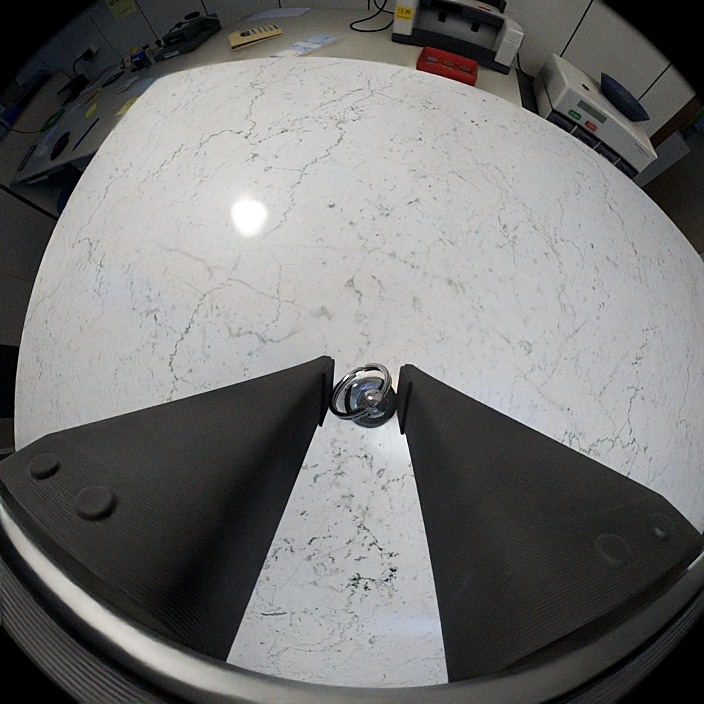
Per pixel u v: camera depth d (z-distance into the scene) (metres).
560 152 0.255
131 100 0.430
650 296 0.238
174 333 0.246
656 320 0.236
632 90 0.235
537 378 0.236
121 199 0.261
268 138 0.260
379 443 0.236
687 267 0.240
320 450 0.236
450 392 0.065
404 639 0.218
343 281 0.245
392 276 0.245
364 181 0.252
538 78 0.388
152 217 0.256
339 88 0.265
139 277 0.251
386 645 0.217
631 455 0.225
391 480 0.233
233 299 0.247
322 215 0.250
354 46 0.372
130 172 0.264
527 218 0.247
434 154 0.254
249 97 0.268
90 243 0.258
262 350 0.243
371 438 0.236
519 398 0.235
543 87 0.373
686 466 0.216
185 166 0.261
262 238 0.250
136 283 0.251
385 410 0.079
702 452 0.214
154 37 0.412
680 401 0.226
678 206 0.732
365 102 0.262
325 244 0.248
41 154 0.442
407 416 0.076
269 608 0.224
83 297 0.253
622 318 0.238
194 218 0.254
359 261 0.246
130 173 0.264
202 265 0.250
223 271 0.249
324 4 0.390
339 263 0.247
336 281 0.246
